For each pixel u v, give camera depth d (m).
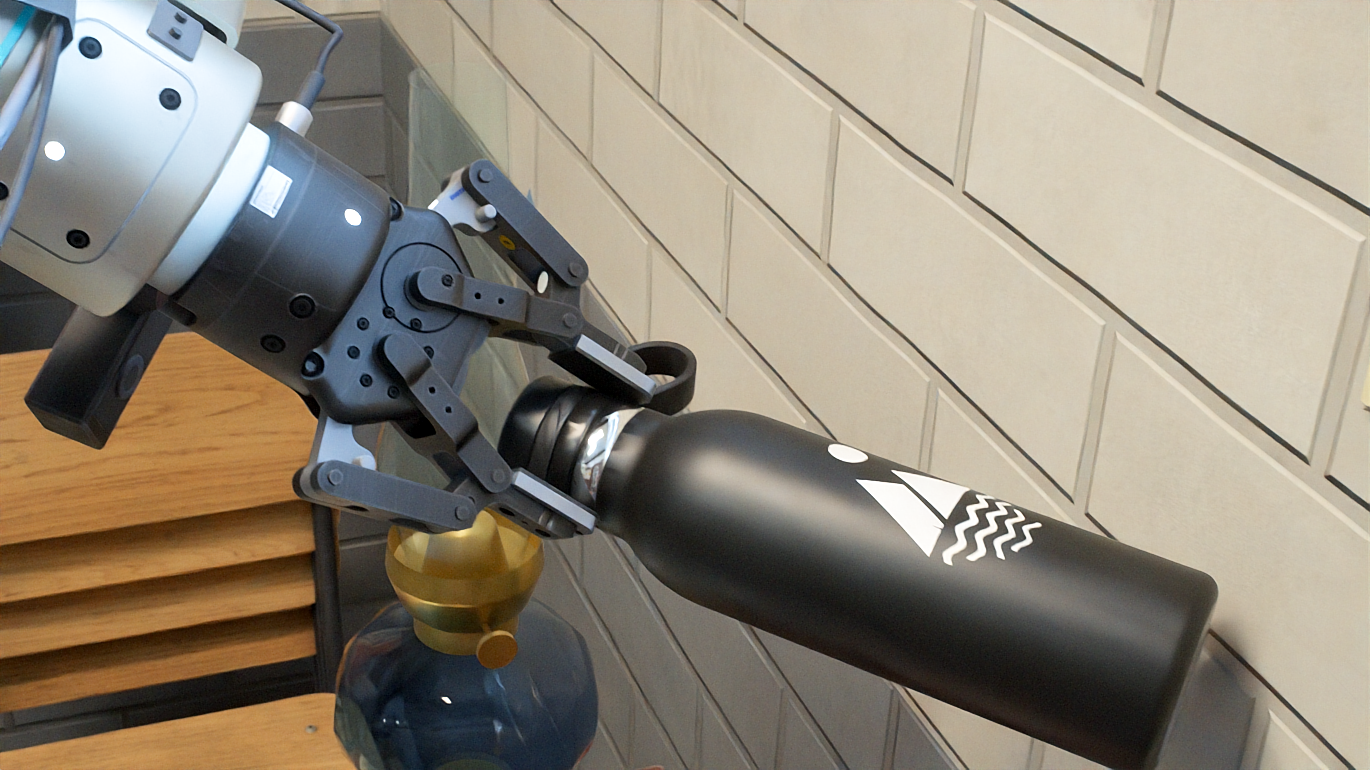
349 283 0.608
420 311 0.648
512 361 1.528
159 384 1.637
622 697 1.362
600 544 1.362
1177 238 0.650
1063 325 0.727
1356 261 0.566
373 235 0.614
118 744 1.690
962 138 0.782
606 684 1.397
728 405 1.080
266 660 1.840
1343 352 0.577
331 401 0.628
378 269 0.641
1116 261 0.687
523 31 1.369
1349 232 0.567
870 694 0.947
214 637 1.816
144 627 1.757
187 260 0.598
